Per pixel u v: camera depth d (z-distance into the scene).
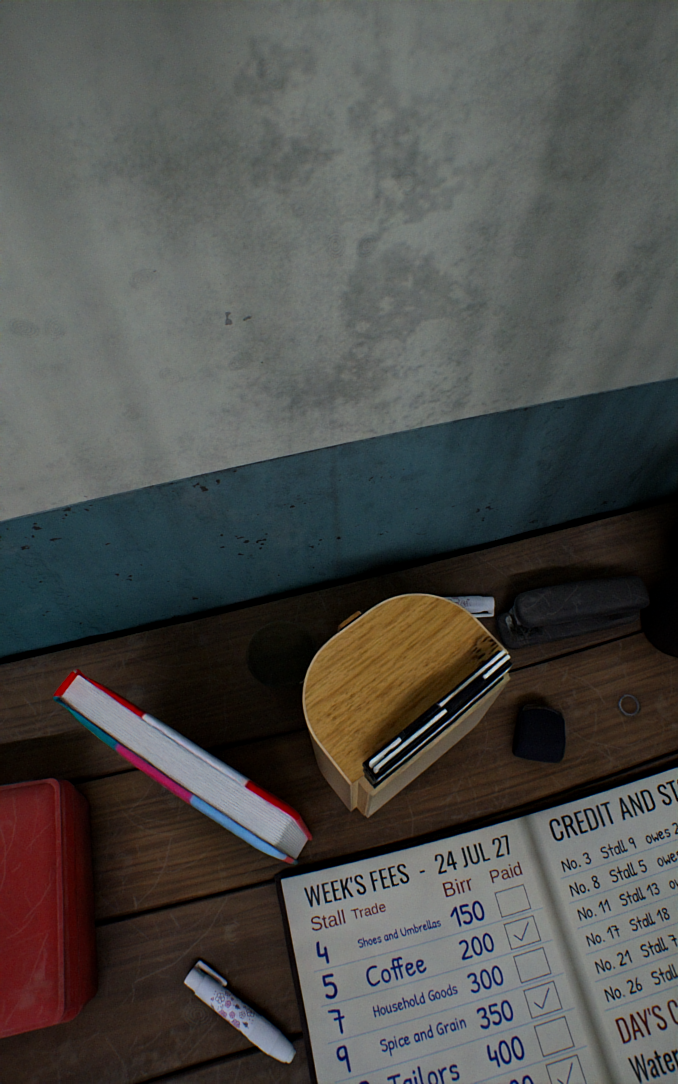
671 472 0.680
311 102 0.266
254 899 0.486
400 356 0.422
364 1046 0.423
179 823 0.517
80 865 0.460
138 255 0.307
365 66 0.258
